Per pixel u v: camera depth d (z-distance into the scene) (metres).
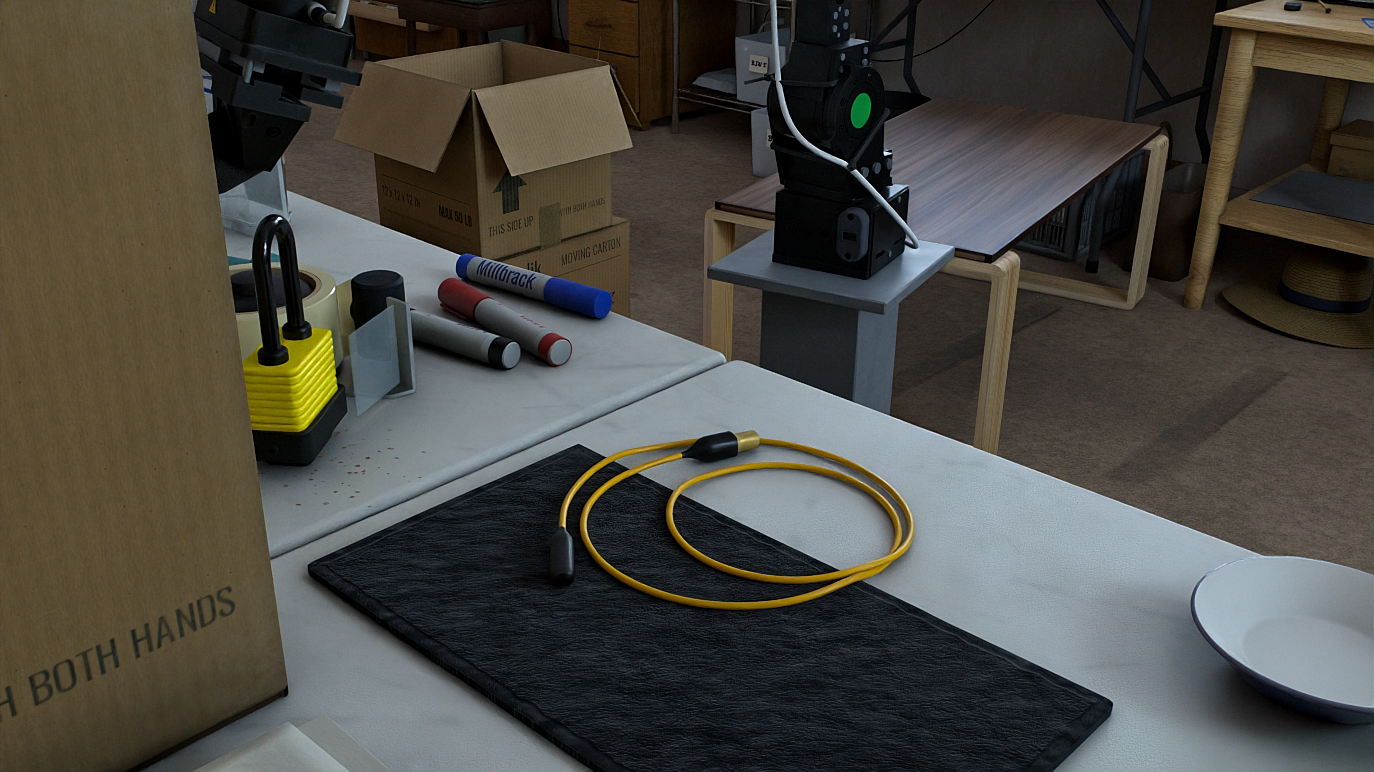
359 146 2.297
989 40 3.928
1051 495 0.698
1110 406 2.517
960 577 0.626
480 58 2.525
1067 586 0.620
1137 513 0.682
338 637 0.578
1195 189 3.331
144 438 0.457
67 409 0.433
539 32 5.147
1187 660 0.569
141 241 0.435
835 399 0.801
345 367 0.830
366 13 5.101
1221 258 3.292
